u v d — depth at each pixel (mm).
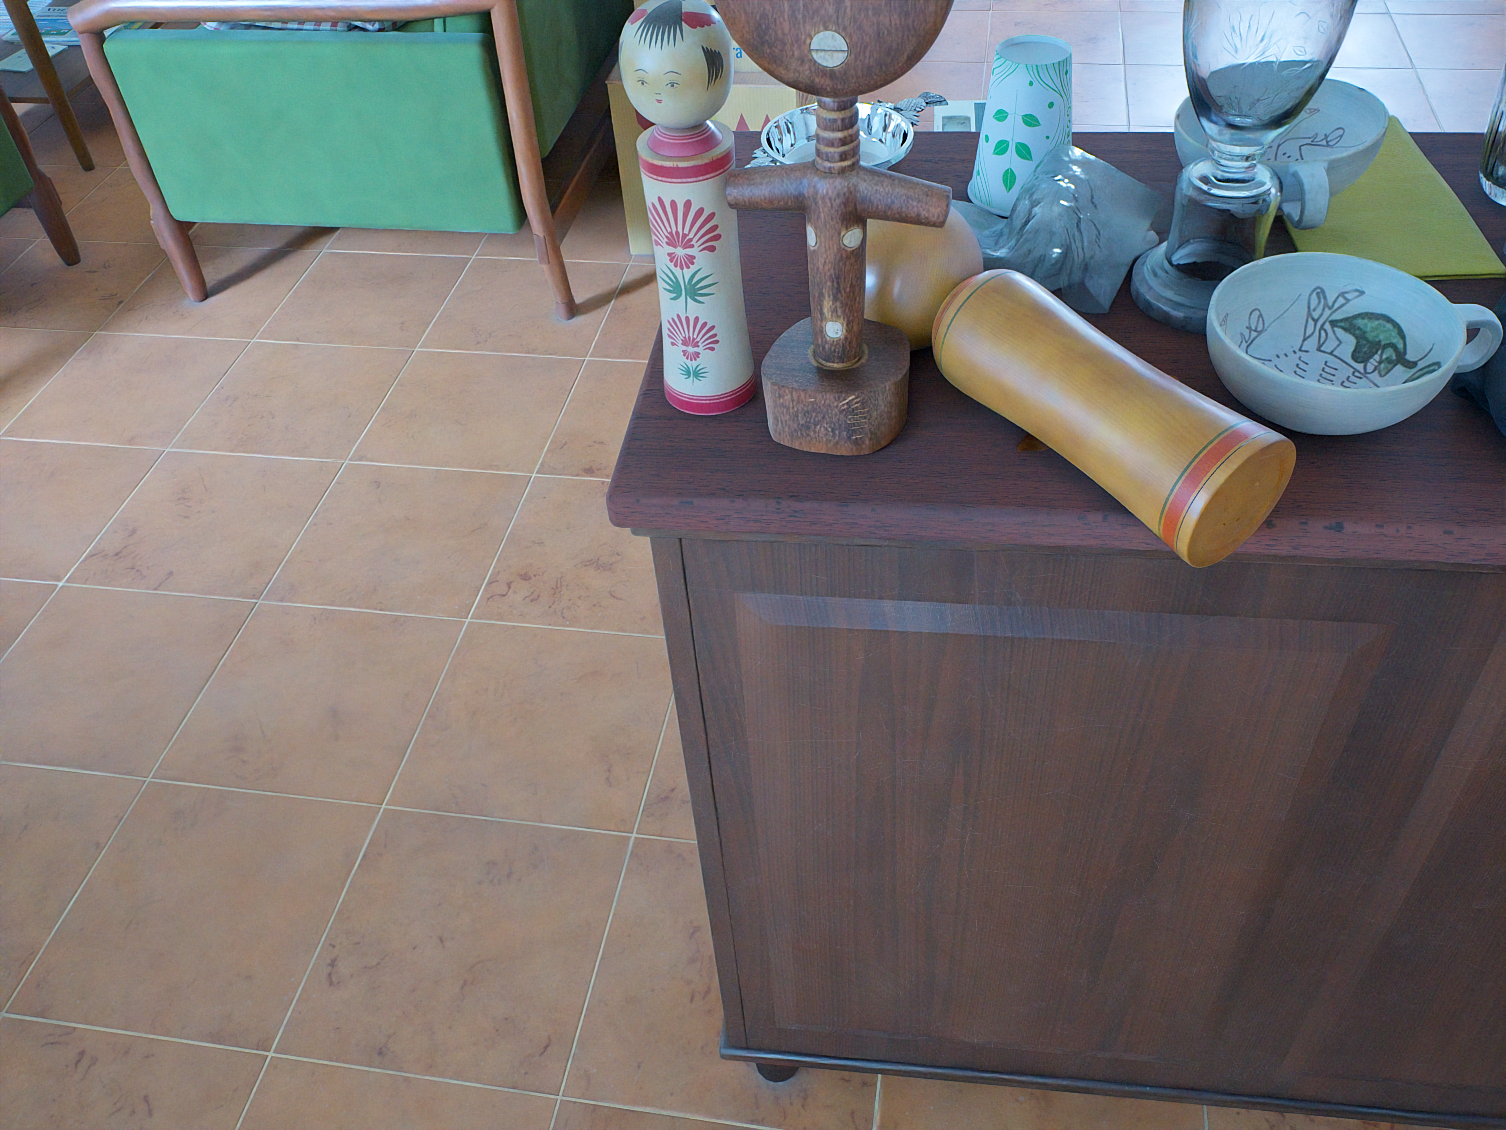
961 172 1010
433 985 1462
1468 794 856
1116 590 773
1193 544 654
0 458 2230
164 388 2356
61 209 2634
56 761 1732
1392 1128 1290
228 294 2583
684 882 1541
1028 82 894
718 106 677
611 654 1815
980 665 827
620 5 2637
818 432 758
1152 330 841
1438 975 1013
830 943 1093
